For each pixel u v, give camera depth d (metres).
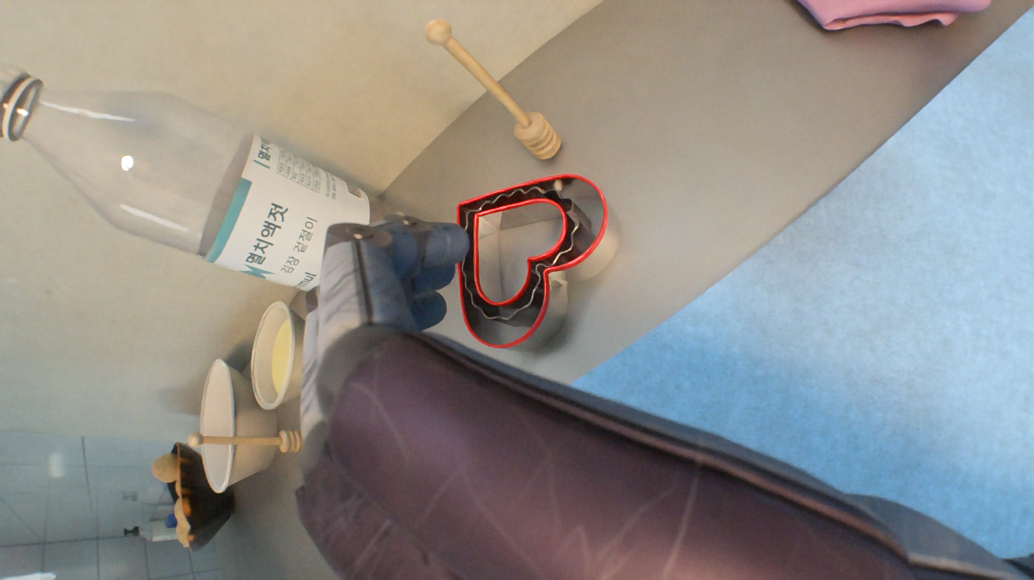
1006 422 0.069
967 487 0.072
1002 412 0.071
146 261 0.225
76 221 0.160
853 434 0.105
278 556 0.278
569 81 0.230
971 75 0.094
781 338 0.131
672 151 0.180
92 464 0.380
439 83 0.256
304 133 0.234
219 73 0.164
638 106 0.197
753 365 0.135
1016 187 0.079
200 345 0.337
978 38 0.093
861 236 0.120
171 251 0.235
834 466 0.106
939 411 0.087
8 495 0.297
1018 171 0.079
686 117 0.180
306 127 0.231
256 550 0.307
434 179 0.272
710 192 0.165
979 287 0.086
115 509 0.570
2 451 0.232
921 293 0.101
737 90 0.168
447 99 0.270
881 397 0.102
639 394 0.156
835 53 0.140
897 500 0.087
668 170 0.179
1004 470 0.065
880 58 0.125
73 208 0.152
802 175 0.142
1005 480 0.064
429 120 0.279
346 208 0.203
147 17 0.112
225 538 0.366
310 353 0.052
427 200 0.269
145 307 0.255
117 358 0.272
